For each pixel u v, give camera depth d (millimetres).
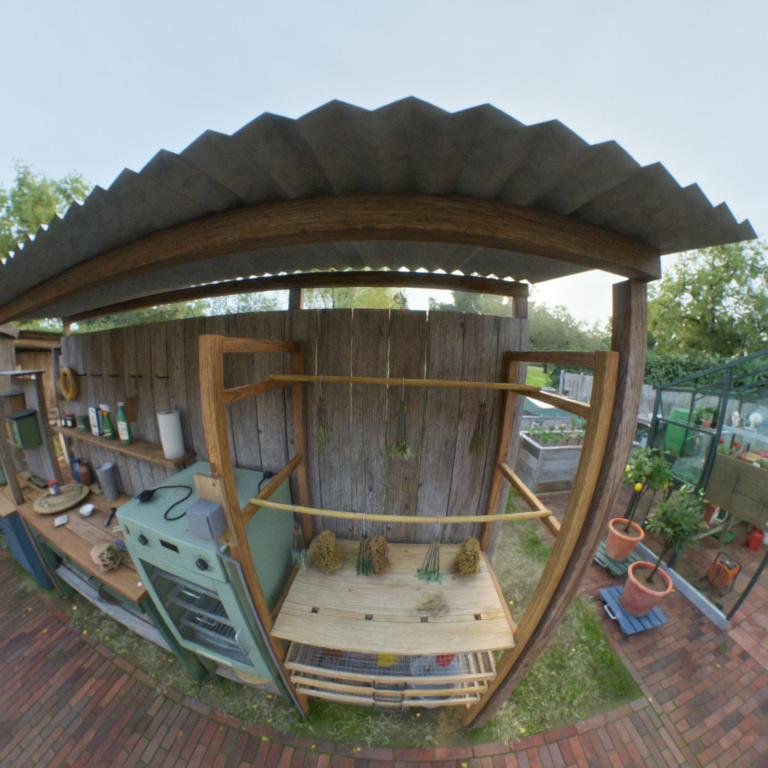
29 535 706
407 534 1107
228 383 1040
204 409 468
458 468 1045
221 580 556
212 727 542
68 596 808
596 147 162
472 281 940
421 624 667
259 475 1023
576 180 237
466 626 645
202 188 272
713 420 1627
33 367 2870
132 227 316
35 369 2924
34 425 937
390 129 199
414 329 970
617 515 2351
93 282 382
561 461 3076
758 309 3103
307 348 1000
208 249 369
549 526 569
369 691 623
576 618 1219
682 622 836
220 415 487
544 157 209
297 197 345
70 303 746
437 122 180
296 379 747
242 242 365
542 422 4901
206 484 477
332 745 596
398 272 949
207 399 464
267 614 593
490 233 339
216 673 775
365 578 879
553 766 398
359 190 360
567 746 465
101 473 1048
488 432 1016
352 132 210
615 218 302
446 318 958
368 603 755
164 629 673
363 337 984
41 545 739
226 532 495
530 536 2270
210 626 802
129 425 1037
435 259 776
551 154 198
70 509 869
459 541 1103
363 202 341
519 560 1956
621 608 1103
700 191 145
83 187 4882
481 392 993
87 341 1058
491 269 843
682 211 188
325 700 828
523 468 3516
